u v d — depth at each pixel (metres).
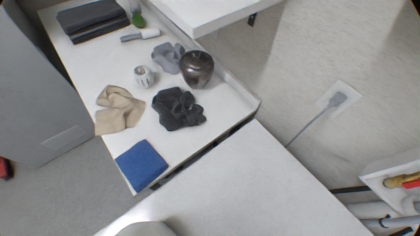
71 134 1.450
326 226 0.506
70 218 1.327
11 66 0.883
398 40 0.334
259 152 0.611
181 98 0.778
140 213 0.504
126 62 0.922
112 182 1.468
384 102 0.408
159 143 0.707
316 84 0.523
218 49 0.822
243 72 0.766
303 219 0.513
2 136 1.102
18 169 1.485
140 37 0.999
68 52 0.943
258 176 0.570
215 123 0.763
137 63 0.921
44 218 1.318
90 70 0.884
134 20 1.019
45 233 1.271
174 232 0.485
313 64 0.498
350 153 0.552
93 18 0.944
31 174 1.470
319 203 0.537
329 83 0.490
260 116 0.837
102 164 1.538
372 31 0.360
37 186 1.427
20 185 1.423
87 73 0.874
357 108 0.465
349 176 0.602
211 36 0.811
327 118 0.553
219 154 0.601
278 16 0.505
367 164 0.525
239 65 0.763
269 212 0.519
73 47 0.963
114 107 0.778
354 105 0.467
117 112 0.758
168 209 0.512
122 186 1.456
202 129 0.746
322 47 0.455
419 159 0.347
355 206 0.591
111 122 0.742
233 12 0.376
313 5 0.420
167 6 0.376
